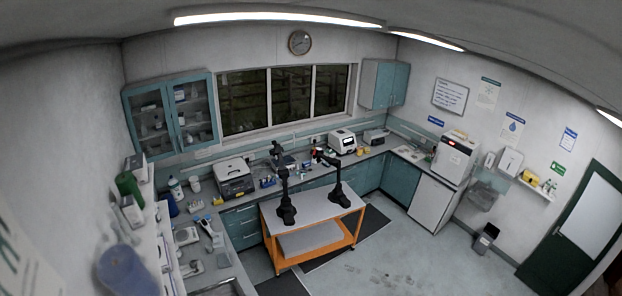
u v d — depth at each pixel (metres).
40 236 0.229
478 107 2.503
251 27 1.998
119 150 1.142
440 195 2.768
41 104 0.307
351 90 3.310
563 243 1.482
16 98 0.176
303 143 3.134
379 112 3.809
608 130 0.903
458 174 2.518
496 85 2.186
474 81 2.443
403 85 3.346
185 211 2.006
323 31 2.478
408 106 3.515
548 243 1.695
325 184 2.890
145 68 1.580
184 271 1.442
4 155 0.135
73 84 0.537
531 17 0.227
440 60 2.778
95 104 0.797
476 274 2.318
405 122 3.657
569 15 0.124
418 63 3.106
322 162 2.890
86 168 0.617
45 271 0.200
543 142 1.791
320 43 2.540
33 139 0.267
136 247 0.744
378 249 2.818
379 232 3.082
